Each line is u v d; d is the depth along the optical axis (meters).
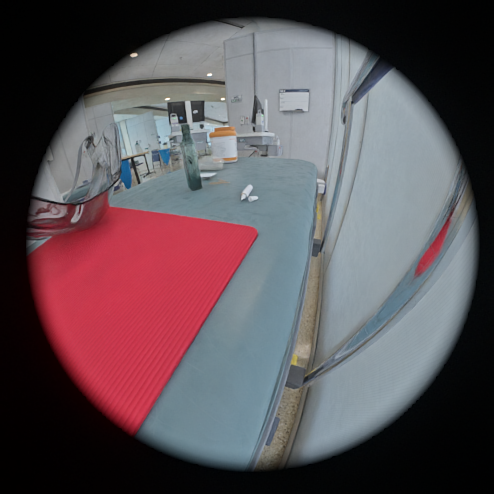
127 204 0.319
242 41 1.467
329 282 0.748
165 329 0.092
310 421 0.312
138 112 5.169
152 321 0.096
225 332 0.096
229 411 0.061
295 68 1.574
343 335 0.372
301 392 0.522
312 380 0.174
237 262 0.146
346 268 0.523
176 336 0.089
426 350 0.102
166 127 7.491
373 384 0.167
